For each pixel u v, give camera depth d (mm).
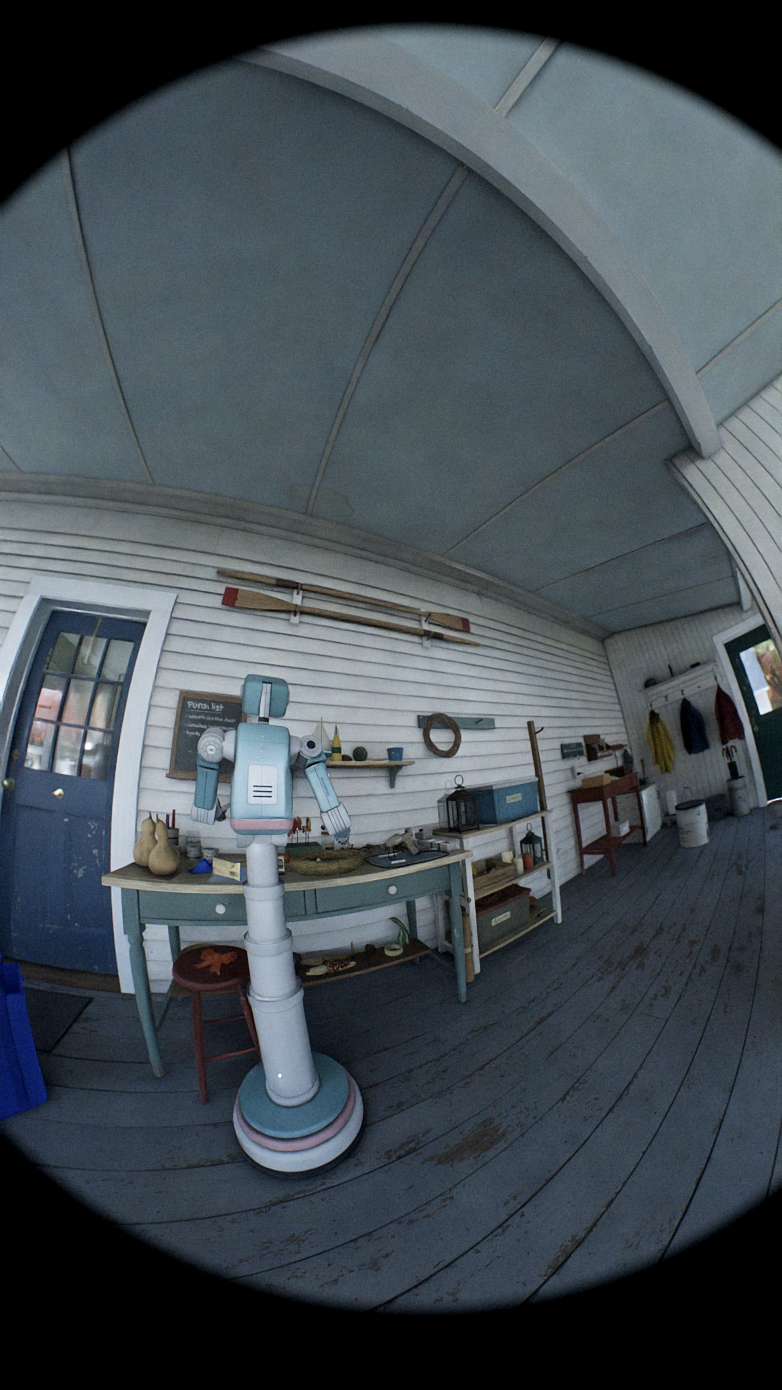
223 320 597
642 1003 620
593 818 2728
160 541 1498
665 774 3163
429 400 1087
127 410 805
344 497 1781
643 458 1176
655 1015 534
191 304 493
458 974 993
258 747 722
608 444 1162
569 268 454
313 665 1832
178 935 834
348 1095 391
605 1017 630
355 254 472
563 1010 746
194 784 1231
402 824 1740
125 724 1104
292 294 574
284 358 824
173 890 617
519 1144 249
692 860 1676
